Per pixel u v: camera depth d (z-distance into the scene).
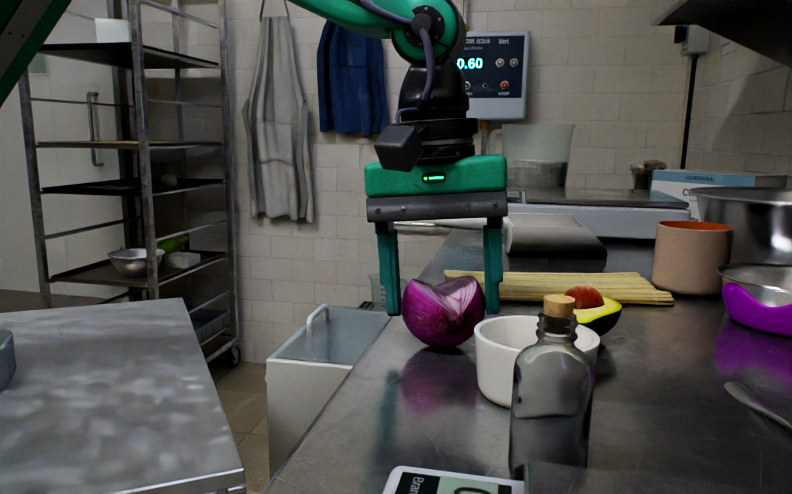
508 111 2.263
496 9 2.320
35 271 2.890
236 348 2.768
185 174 2.655
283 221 2.681
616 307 0.536
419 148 0.419
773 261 0.738
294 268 2.713
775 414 0.386
